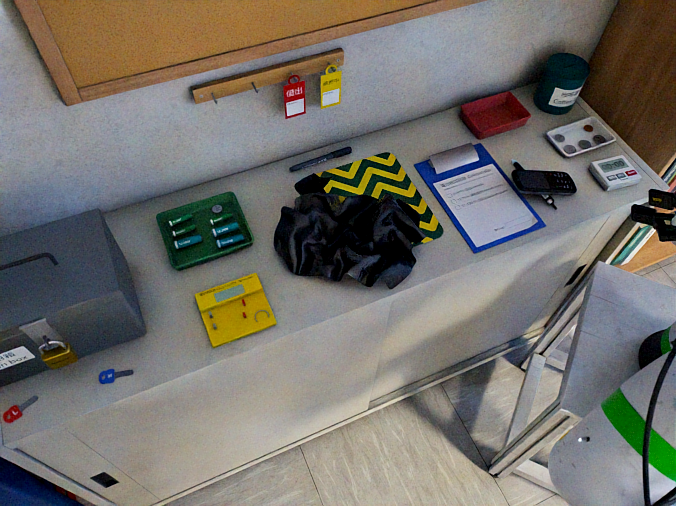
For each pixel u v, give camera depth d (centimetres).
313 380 114.7
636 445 67.5
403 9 94.0
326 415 138.7
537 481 138.3
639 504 67.3
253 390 105.3
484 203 107.1
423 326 122.2
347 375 121.2
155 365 87.6
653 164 123.0
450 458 152.6
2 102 79.2
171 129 95.3
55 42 74.3
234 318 91.6
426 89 114.4
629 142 127.1
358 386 130.8
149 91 87.7
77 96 81.5
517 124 117.7
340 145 115.2
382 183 109.4
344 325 99.0
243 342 90.2
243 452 134.0
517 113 121.0
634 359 109.8
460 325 132.5
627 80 122.0
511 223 104.6
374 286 96.6
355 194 107.7
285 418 126.9
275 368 101.3
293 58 94.2
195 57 85.0
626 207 109.6
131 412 90.6
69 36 74.6
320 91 102.7
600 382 107.0
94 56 78.2
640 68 118.0
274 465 150.3
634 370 108.5
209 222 103.1
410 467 151.0
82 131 88.4
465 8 101.5
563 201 108.4
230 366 92.6
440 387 163.7
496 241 102.3
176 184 106.1
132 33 77.9
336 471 149.9
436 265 99.4
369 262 94.6
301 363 104.6
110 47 78.2
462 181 110.1
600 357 109.9
